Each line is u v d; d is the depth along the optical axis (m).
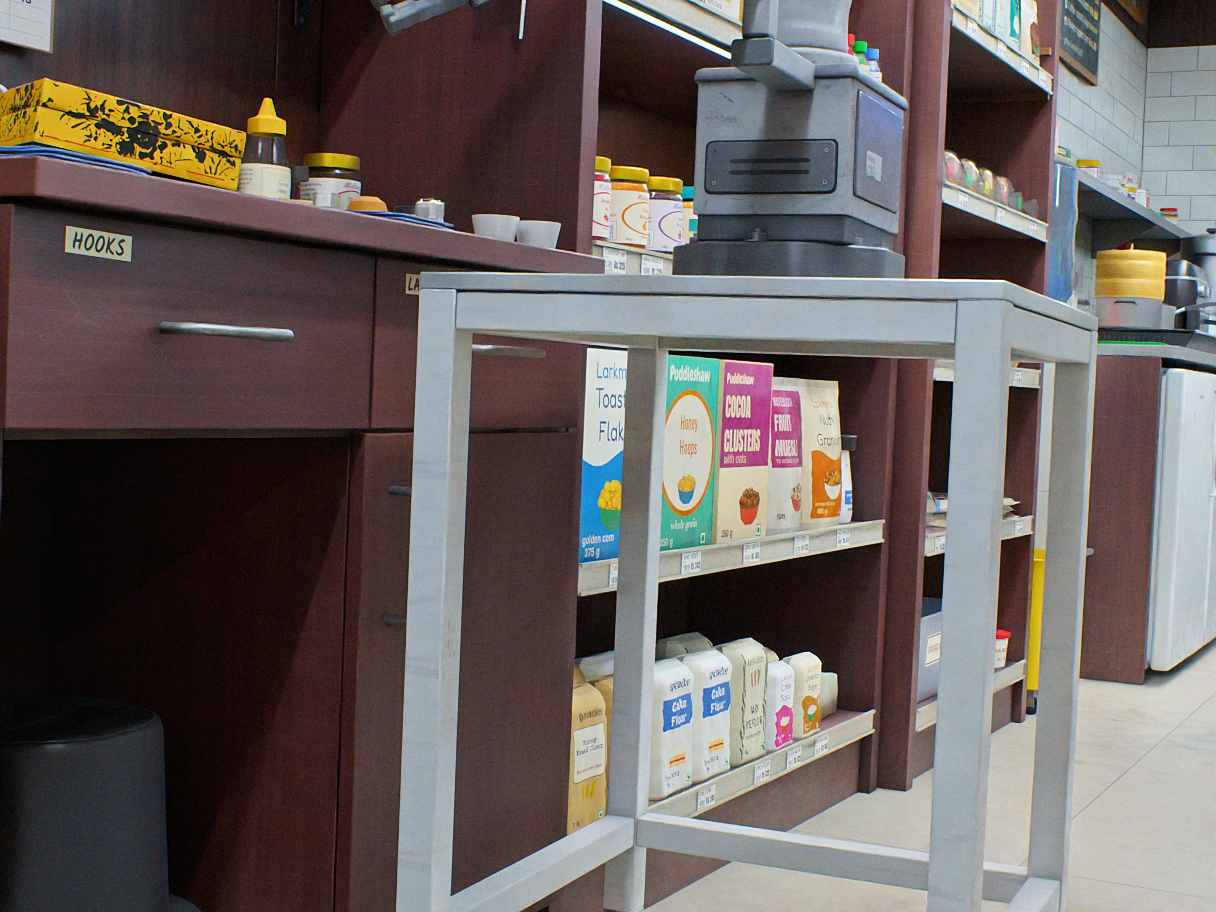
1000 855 2.803
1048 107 3.924
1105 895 2.594
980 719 1.428
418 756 1.642
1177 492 4.575
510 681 1.972
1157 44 7.030
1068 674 1.895
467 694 1.892
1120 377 4.611
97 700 1.700
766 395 2.702
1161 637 4.597
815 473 2.952
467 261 1.797
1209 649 5.348
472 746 1.907
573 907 2.242
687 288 1.525
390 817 1.773
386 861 1.771
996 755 3.602
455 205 2.187
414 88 2.214
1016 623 3.974
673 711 2.467
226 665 1.784
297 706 1.742
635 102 3.033
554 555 2.046
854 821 2.991
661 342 2.082
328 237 1.586
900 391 3.225
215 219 1.449
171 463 1.815
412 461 1.773
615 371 2.244
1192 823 3.071
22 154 1.310
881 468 3.182
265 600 1.759
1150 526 4.580
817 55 1.703
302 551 1.736
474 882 1.926
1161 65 7.023
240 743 1.777
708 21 2.403
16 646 1.859
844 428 3.214
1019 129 3.955
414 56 2.213
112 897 1.538
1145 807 3.182
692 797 2.500
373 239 1.648
